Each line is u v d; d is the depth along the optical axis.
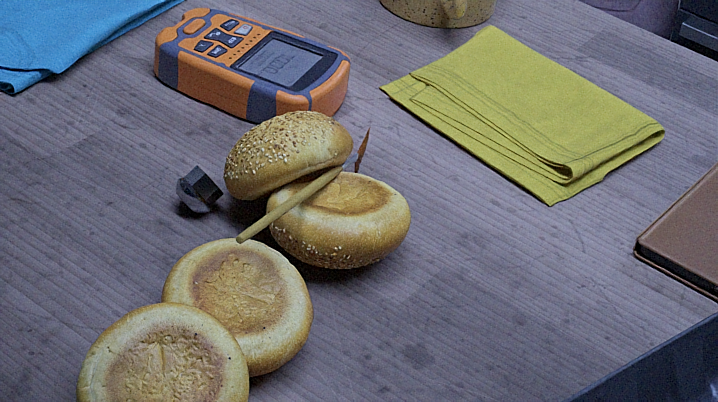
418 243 0.751
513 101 0.870
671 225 0.773
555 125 0.852
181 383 0.592
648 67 0.946
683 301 0.735
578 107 0.871
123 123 0.812
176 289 0.644
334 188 0.729
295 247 0.699
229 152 0.743
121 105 0.828
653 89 0.921
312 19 0.945
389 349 0.677
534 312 0.714
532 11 0.994
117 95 0.836
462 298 0.716
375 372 0.662
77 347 0.650
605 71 0.934
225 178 0.735
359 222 0.696
